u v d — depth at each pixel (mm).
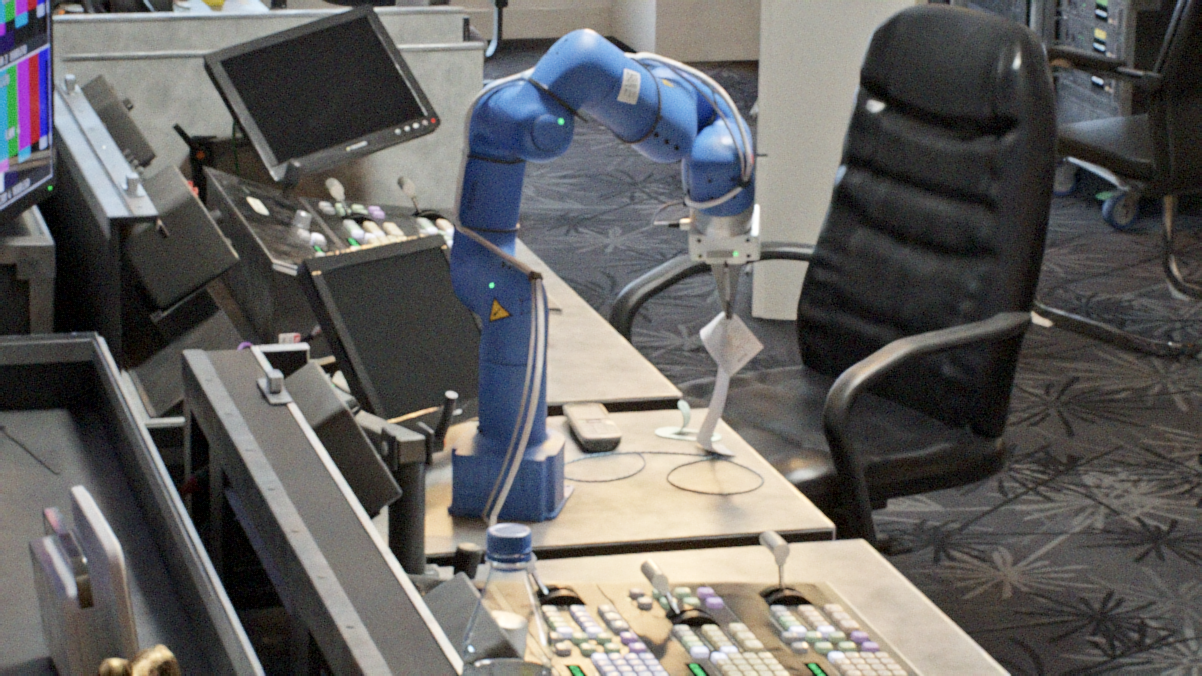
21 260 4424
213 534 3480
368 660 2718
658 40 11277
